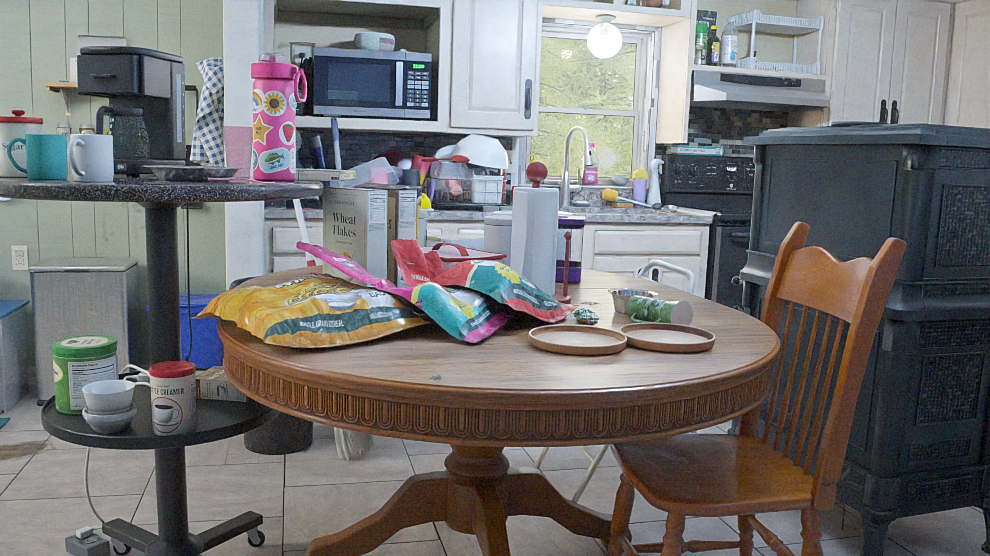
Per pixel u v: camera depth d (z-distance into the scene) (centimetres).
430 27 376.5
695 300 221.6
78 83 193.5
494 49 364.9
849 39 407.6
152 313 190.9
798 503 164.1
